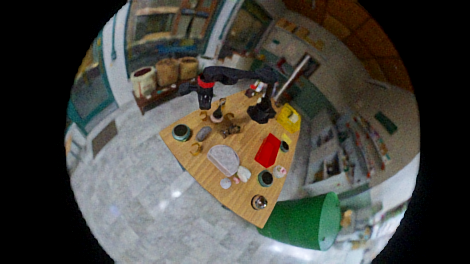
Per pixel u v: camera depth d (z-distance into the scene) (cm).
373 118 97.3
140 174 74.6
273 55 294.5
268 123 83.6
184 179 100.0
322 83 256.0
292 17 149.7
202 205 92.8
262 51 303.8
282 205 91.6
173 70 110.9
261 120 79.9
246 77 36.8
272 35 240.0
